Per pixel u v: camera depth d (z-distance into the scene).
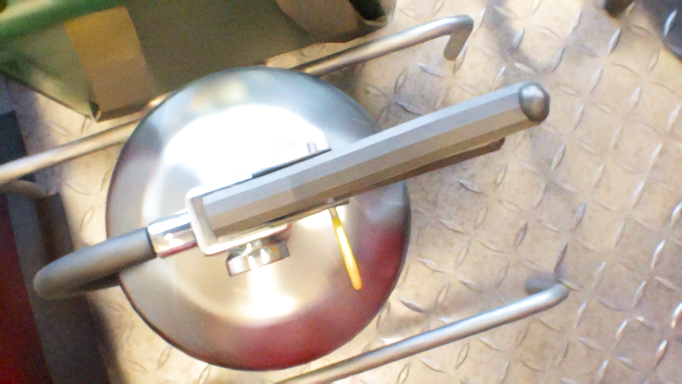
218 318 0.539
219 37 0.865
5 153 1.064
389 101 1.038
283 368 0.575
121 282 0.573
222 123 0.541
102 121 0.968
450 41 0.972
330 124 0.555
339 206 0.485
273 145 0.537
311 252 0.533
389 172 0.443
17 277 0.988
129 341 1.022
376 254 0.556
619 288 1.026
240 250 0.483
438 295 1.026
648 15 1.044
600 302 1.025
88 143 0.867
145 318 0.572
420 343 0.856
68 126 1.036
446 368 1.021
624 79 1.040
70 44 0.738
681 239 1.029
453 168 1.034
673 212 1.031
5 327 0.910
